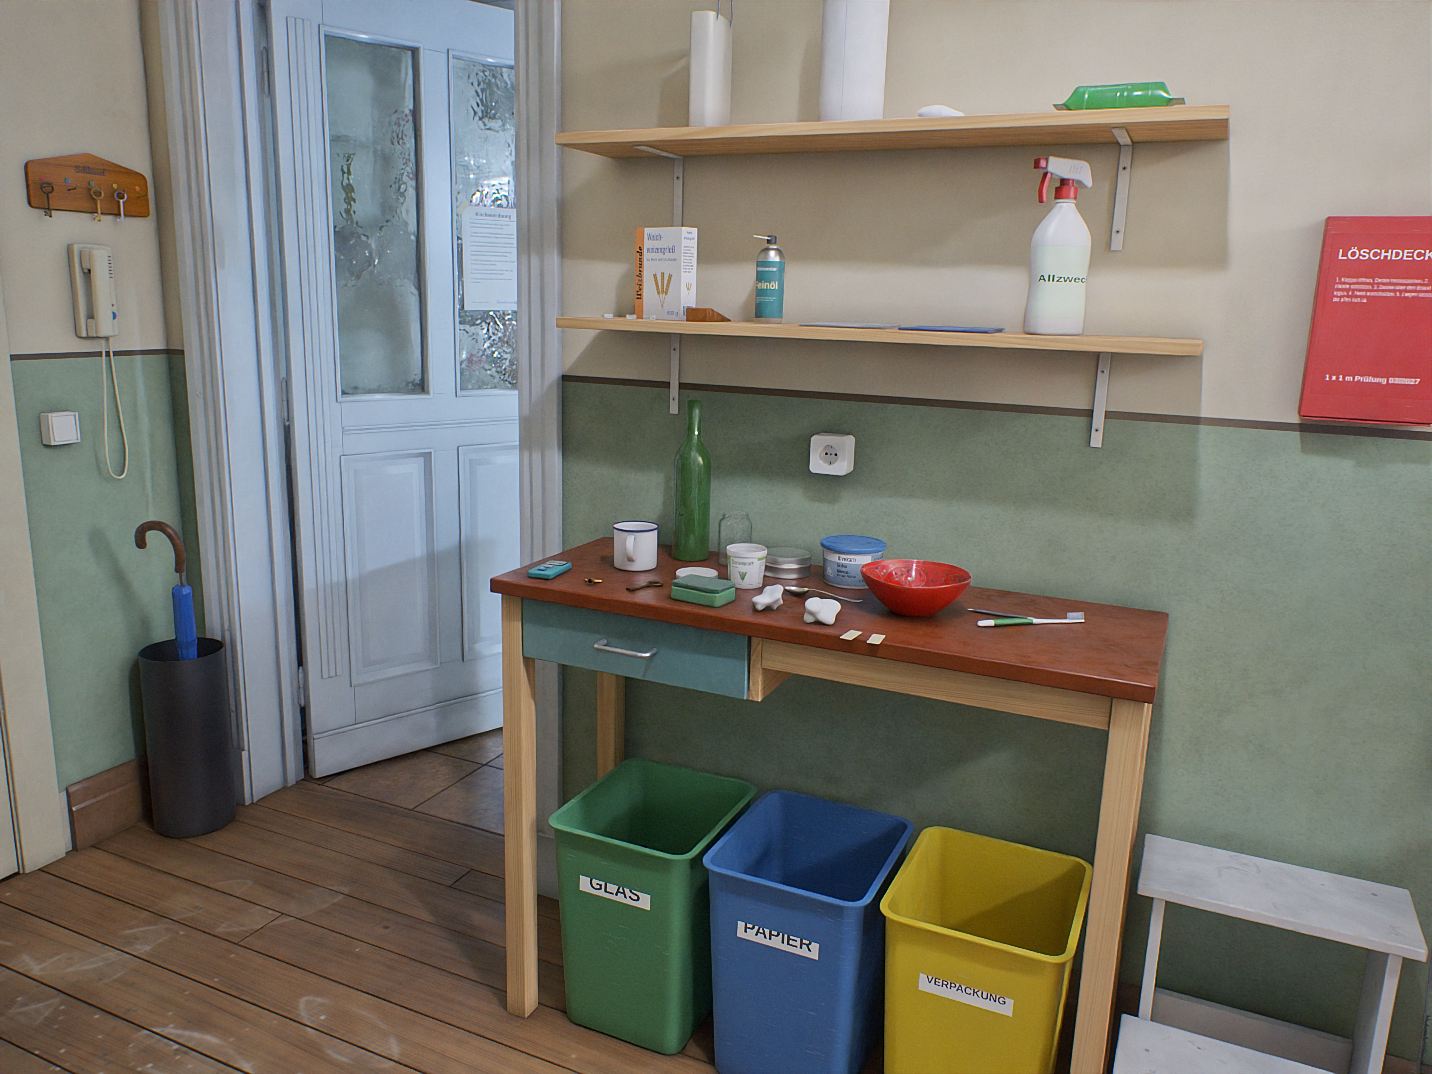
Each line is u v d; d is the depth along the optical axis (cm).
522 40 217.2
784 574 198.1
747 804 216.1
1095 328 182.5
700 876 198.6
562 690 244.4
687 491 221.5
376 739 320.5
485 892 256.4
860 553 190.3
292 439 290.6
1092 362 183.7
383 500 309.4
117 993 216.3
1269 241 169.3
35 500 251.5
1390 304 159.7
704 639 178.9
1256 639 180.7
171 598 288.2
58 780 264.8
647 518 226.7
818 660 171.8
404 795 304.1
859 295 198.7
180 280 269.1
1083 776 197.4
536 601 192.2
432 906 249.9
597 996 206.7
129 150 262.7
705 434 217.3
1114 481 185.7
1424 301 157.8
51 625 258.6
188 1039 203.8
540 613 192.3
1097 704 154.3
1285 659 179.4
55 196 246.2
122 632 276.1
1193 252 174.1
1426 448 165.5
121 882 256.2
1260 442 175.0
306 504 294.1
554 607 190.7
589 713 242.5
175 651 285.0
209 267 265.3
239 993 217.4
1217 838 189.3
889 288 196.1
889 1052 181.6
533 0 214.4
